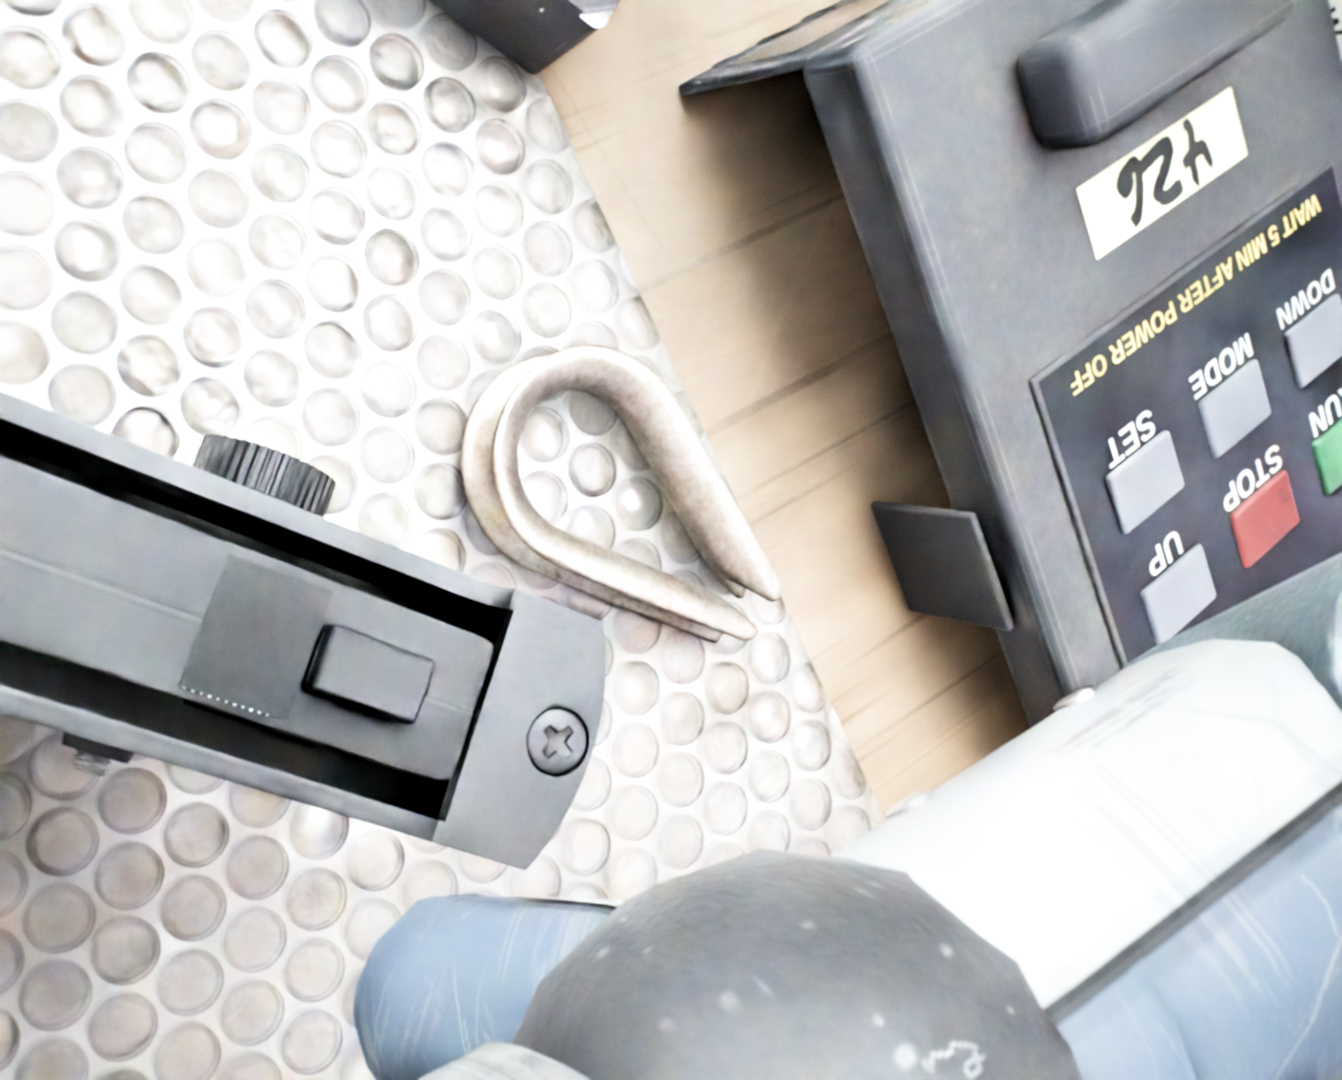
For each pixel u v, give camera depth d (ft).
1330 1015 0.191
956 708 1.005
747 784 0.923
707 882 0.182
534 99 0.880
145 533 0.494
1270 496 0.999
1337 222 1.019
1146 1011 0.176
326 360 0.811
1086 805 0.193
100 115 0.762
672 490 0.870
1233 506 0.985
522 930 0.314
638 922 0.179
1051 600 0.904
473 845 0.541
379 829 0.810
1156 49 0.841
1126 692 0.217
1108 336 0.903
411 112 0.843
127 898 0.746
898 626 0.986
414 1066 0.309
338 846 0.798
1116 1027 0.174
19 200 0.742
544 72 0.885
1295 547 1.026
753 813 0.924
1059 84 0.821
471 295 0.854
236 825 0.774
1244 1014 0.182
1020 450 0.877
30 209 0.744
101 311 0.757
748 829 0.922
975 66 0.830
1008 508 0.880
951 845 0.188
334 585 0.523
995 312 0.856
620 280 0.901
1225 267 0.958
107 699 0.545
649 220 0.913
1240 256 0.965
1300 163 0.998
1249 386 0.976
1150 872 0.187
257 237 0.797
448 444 0.842
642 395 0.848
